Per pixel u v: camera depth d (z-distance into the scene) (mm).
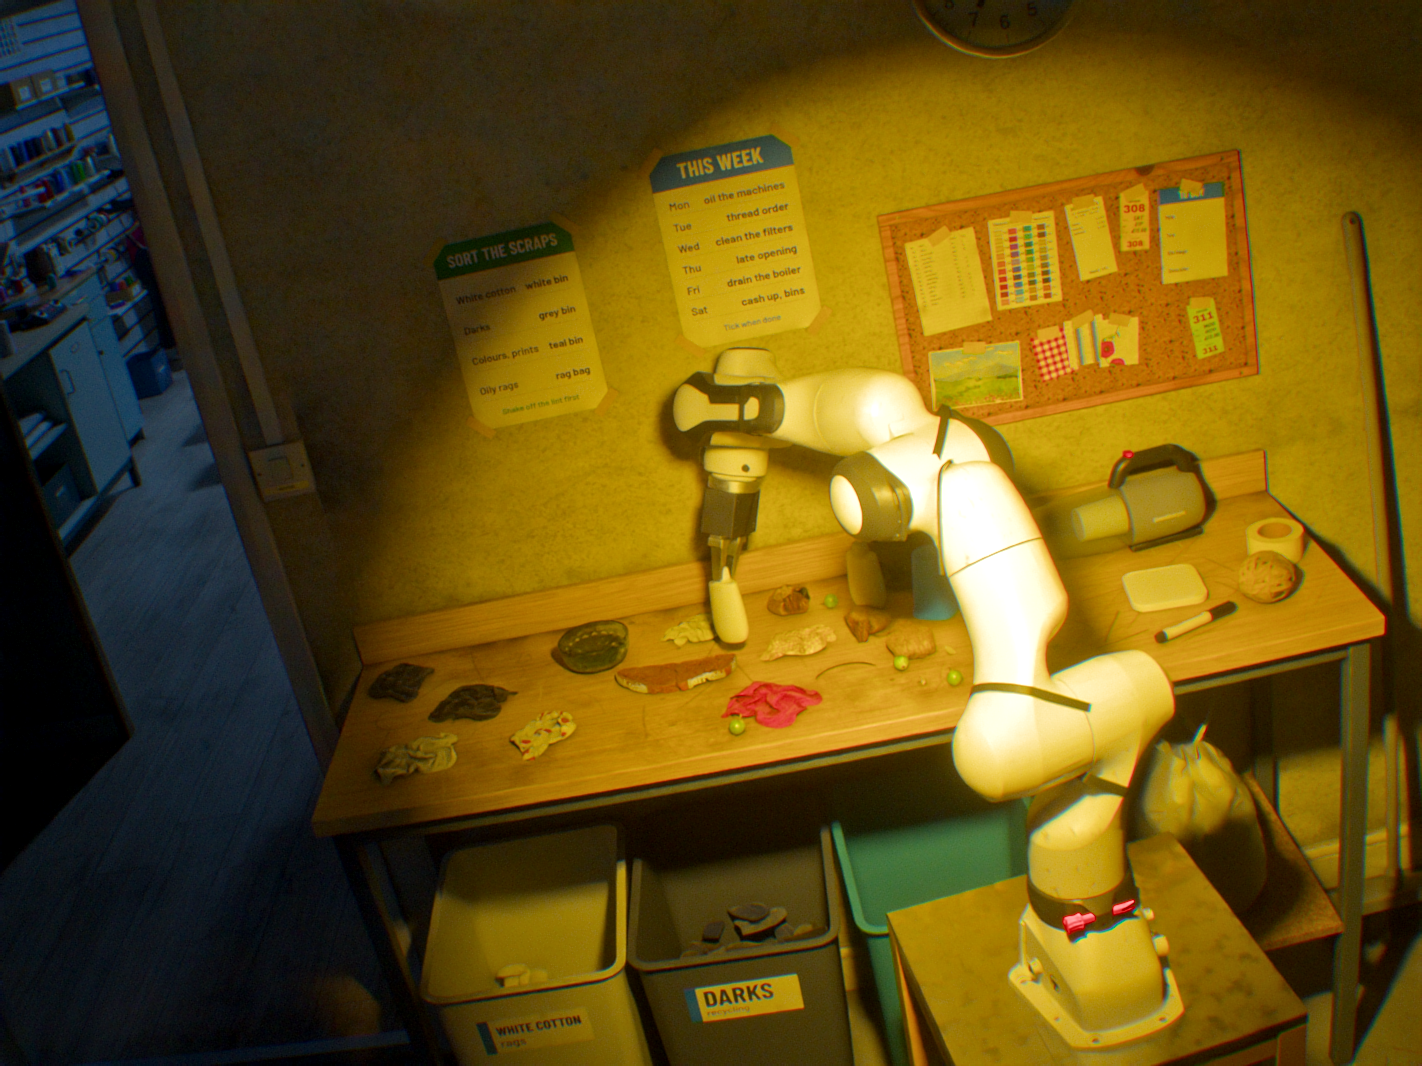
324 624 2508
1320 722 2542
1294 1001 1547
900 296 2260
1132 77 2136
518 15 2130
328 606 2495
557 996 2230
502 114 2185
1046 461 2369
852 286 2271
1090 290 2252
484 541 2444
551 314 2296
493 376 2336
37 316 6196
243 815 3855
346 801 2119
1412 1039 2267
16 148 7133
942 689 2045
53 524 4182
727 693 2169
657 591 2450
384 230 2255
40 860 3842
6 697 4370
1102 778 1555
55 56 7946
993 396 2320
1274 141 2162
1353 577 2434
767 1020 2244
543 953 2674
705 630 2331
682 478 2395
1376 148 2158
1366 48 2101
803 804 2545
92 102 8388
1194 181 2180
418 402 2357
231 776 4062
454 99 2178
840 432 1776
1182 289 2246
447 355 2327
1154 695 1547
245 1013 3082
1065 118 2163
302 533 2446
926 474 1664
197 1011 3118
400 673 2456
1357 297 2213
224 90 2177
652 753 2064
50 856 3851
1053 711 1526
